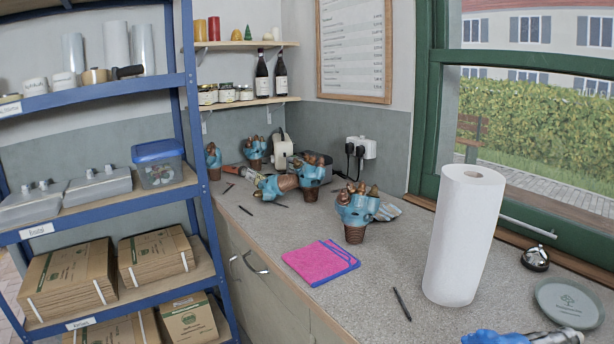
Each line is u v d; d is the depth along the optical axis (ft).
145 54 3.518
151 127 4.302
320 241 2.661
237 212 3.342
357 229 2.554
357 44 3.595
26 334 2.523
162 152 3.287
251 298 3.757
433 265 1.828
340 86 4.086
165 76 2.920
